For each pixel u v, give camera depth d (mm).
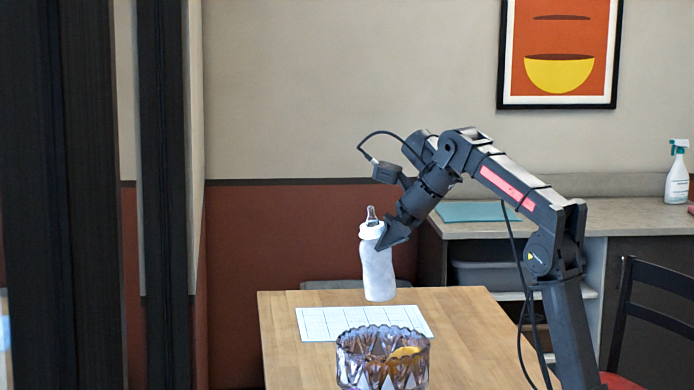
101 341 1011
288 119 4109
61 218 973
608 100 4223
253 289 4256
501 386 2064
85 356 1013
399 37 4083
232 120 4086
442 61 4123
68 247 980
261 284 4255
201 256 3429
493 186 1711
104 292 1000
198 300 3012
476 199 4247
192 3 2846
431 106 4161
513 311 4307
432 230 3976
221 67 4033
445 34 4100
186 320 2691
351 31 4056
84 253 989
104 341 1012
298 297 2588
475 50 4128
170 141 2579
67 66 947
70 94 954
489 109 4190
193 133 2770
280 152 4136
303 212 4204
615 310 3908
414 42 4094
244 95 4068
